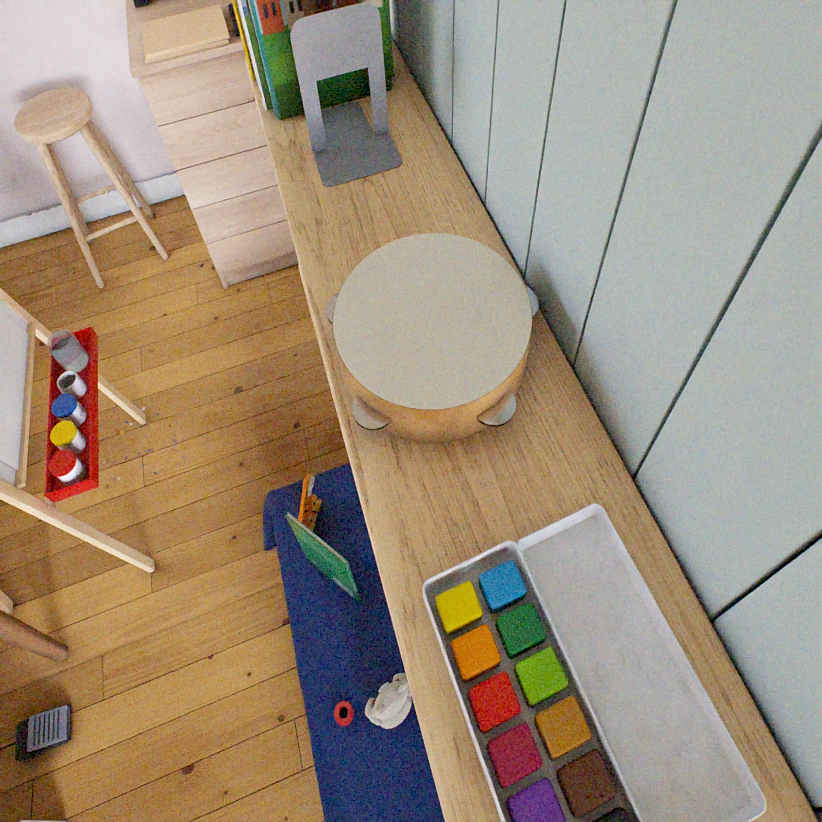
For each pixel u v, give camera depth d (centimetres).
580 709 30.4
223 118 190.5
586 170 34.7
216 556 183.6
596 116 32.2
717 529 31.1
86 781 153.5
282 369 220.3
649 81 27.3
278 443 203.7
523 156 42.7
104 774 154.1
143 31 176.4
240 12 55.3
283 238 233.2
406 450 40.3
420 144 58.1
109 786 152.7
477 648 32.1
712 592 33.1
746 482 27.8
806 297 21.8
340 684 121.2
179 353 226.9
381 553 36.6
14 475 137.4
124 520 191.5
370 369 39.2
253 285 243.8
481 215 52.2
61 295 246.4
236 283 244.9
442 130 60.1
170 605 176.3
